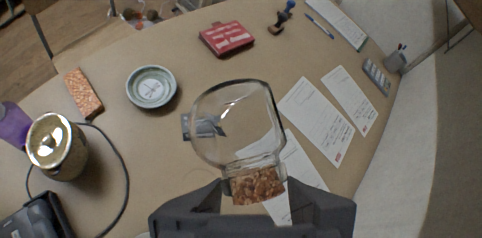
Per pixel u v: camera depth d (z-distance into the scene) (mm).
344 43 712
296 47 590
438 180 244
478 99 244
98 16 1268
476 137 206
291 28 626
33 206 195
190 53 459
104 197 290
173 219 91
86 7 1265
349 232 92
